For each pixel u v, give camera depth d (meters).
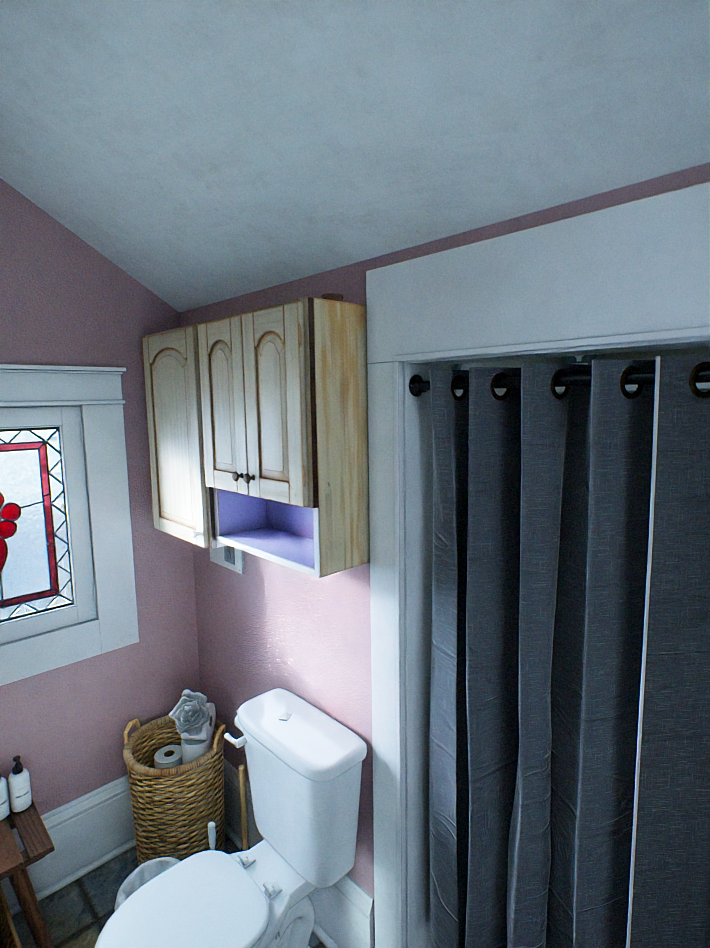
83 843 2.108
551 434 1.113
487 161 1.012
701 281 0.865
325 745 1.558
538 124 0.909
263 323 1.399
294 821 1.564
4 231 1.794
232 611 2.145
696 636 0.985
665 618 0.975
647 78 0.783
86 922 1.911
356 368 1.417
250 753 1.710
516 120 0.917
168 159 1.362
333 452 1.385
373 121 1.028
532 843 1.235
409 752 1.498
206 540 1.770
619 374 0.996
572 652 1.175
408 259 1.322
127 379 2.106
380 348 1.392
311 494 1.351
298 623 1.817
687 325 0.885
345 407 1.401
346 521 1.436
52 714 2.014
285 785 1.569
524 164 0.988
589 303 0.996
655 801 1.023
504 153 0.983
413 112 0.978
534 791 1.214
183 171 1.382
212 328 1.592
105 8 1.027
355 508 1.455
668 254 0.895
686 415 0.927
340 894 1.753
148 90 1.175
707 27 0.703
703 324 0.868
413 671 1.482
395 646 1.458
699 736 1.011
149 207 1.595
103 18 1.049
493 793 1.330
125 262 1.994
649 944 1.065
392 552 1.432
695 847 1.040
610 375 0.987
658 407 0.930
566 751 1.209
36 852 1.687
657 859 1.040
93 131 1.374
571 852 1.204
